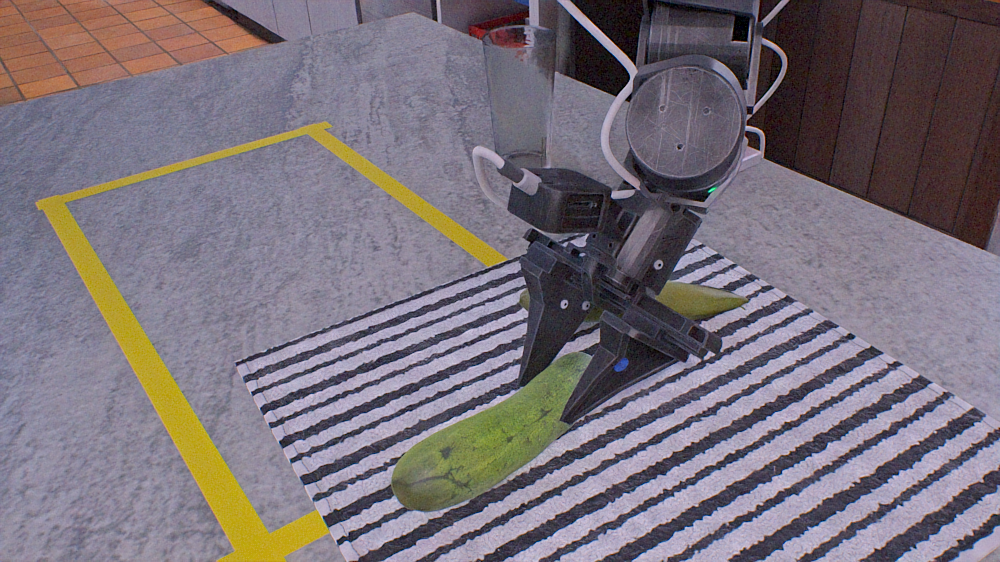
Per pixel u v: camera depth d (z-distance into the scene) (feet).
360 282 2.377
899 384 1.893
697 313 2.076
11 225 2.764
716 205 2.655
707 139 1.458
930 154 6.269
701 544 1.552
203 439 1.868
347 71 3.885
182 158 3.150
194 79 3.891
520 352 2.054
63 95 3.791
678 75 1.476
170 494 1.735
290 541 1.618
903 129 6.381
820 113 6.954
